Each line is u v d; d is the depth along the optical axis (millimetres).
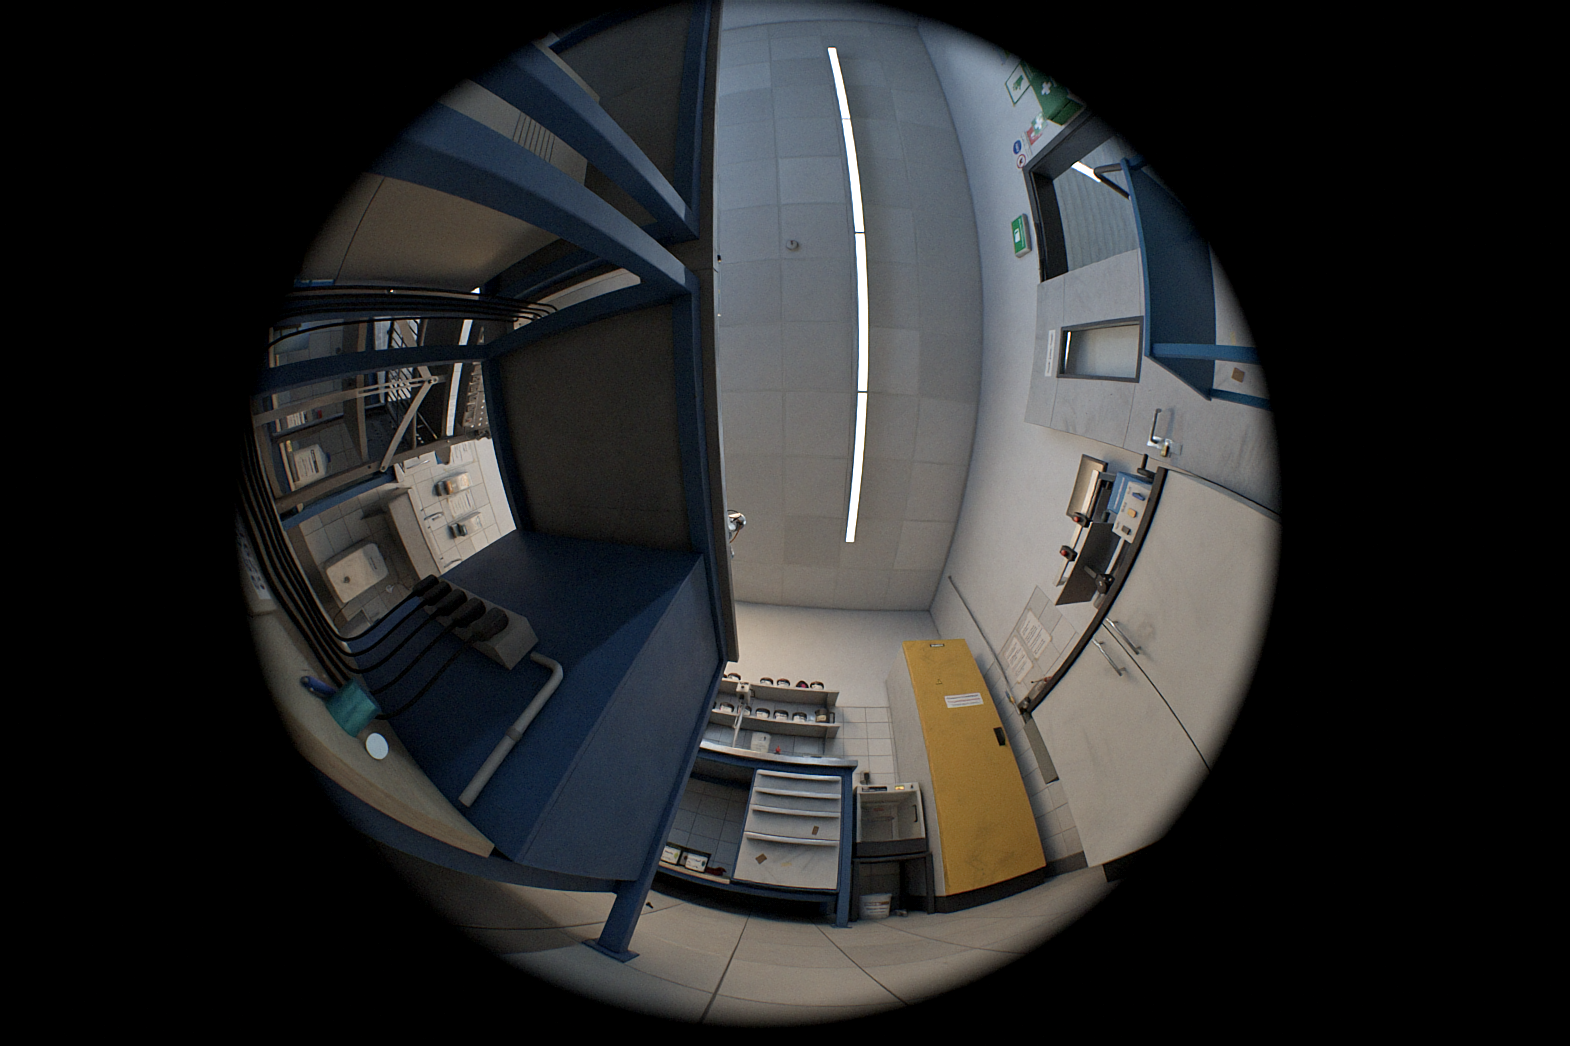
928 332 2053
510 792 156
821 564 3140
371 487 719
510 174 82
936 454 2463
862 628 3013
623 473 673
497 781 161
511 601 459
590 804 218
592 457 672
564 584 530
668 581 557
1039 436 1415
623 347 551
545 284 479
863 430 2442
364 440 420
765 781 1140
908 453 2516
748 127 1387
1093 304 659
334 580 551
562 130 105
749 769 1348
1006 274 1370
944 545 2793
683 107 250
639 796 324
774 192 1733
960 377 2141
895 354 2197
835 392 2435
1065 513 1187
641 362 559
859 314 2054
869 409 2436
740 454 2821
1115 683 397
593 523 755
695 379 516
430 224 159
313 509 384
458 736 188
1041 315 1070
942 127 1006
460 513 1671
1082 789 321
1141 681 304
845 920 422
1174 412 374
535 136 164
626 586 537
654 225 395
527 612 438
